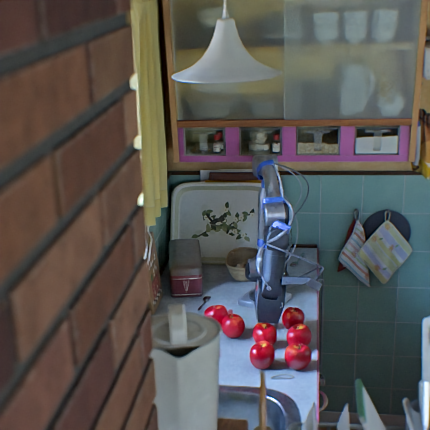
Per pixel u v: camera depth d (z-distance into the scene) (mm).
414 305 3109
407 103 2555
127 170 854
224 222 2979
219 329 1171
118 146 813
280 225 2264
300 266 2911
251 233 2960
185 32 2569
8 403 535
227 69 1813
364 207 2998
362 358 3231
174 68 2628
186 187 2999
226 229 2977
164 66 2935
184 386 1125
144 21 2097
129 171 863
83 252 698
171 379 1125
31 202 567
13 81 530
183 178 3075
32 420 577
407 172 2916
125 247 854
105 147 762
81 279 693
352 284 3120
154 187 2322
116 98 827
